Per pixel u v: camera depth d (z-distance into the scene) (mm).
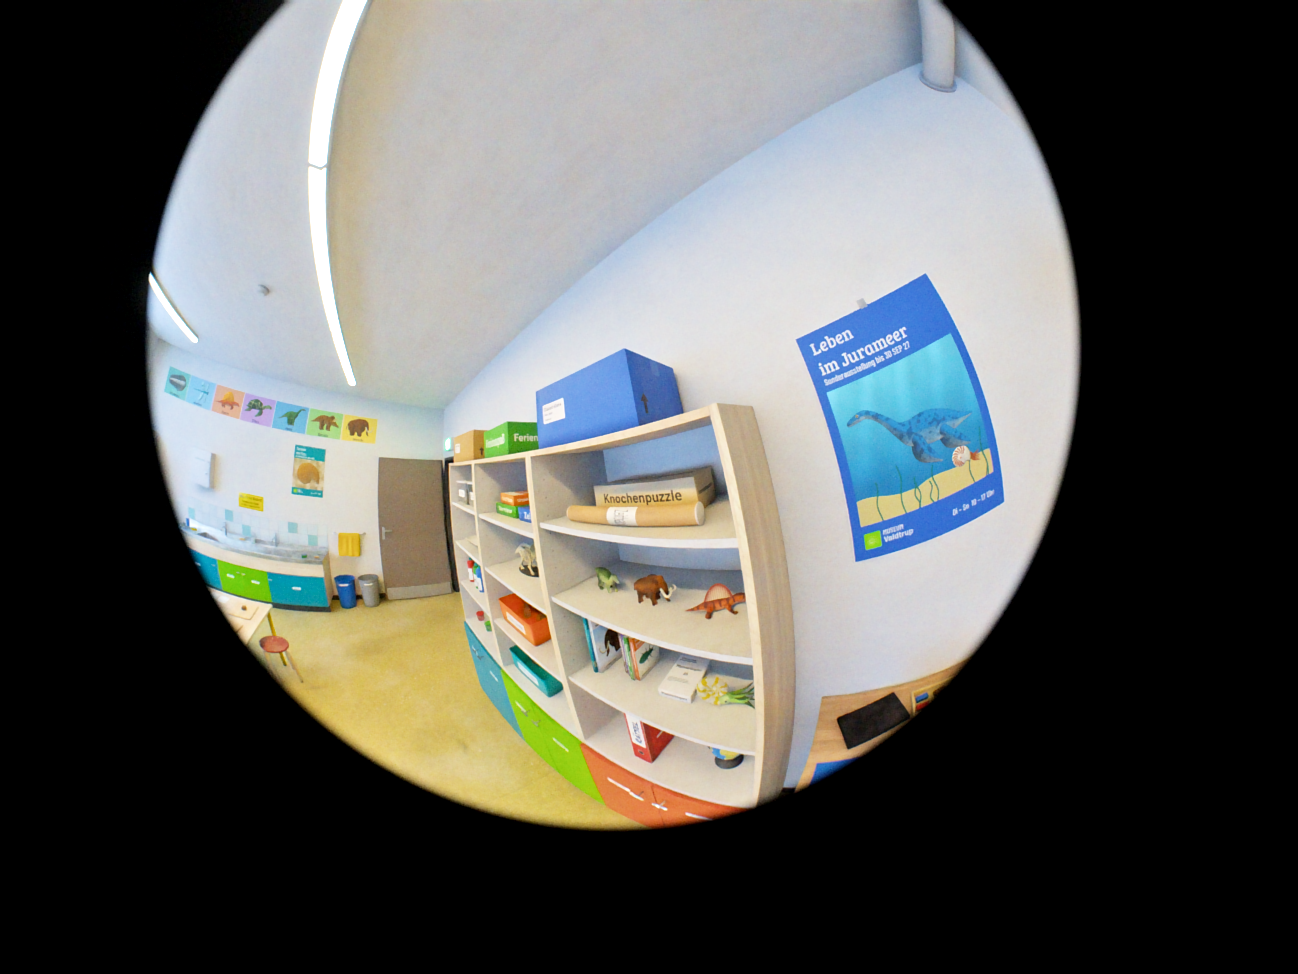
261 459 1160
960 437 249
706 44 471
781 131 747
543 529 699
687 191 1049
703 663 411
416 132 565
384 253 965
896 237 445
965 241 269
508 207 978
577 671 465
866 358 487
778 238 739
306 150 379
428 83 440
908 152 380
